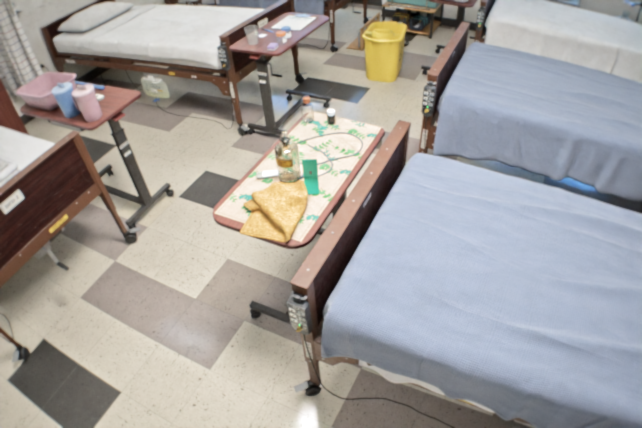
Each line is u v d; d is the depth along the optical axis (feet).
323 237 4.285
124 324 6.826
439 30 15.084
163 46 9.611
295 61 11.775
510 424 5.322
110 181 9.592
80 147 6.329
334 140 5.706
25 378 6.084
